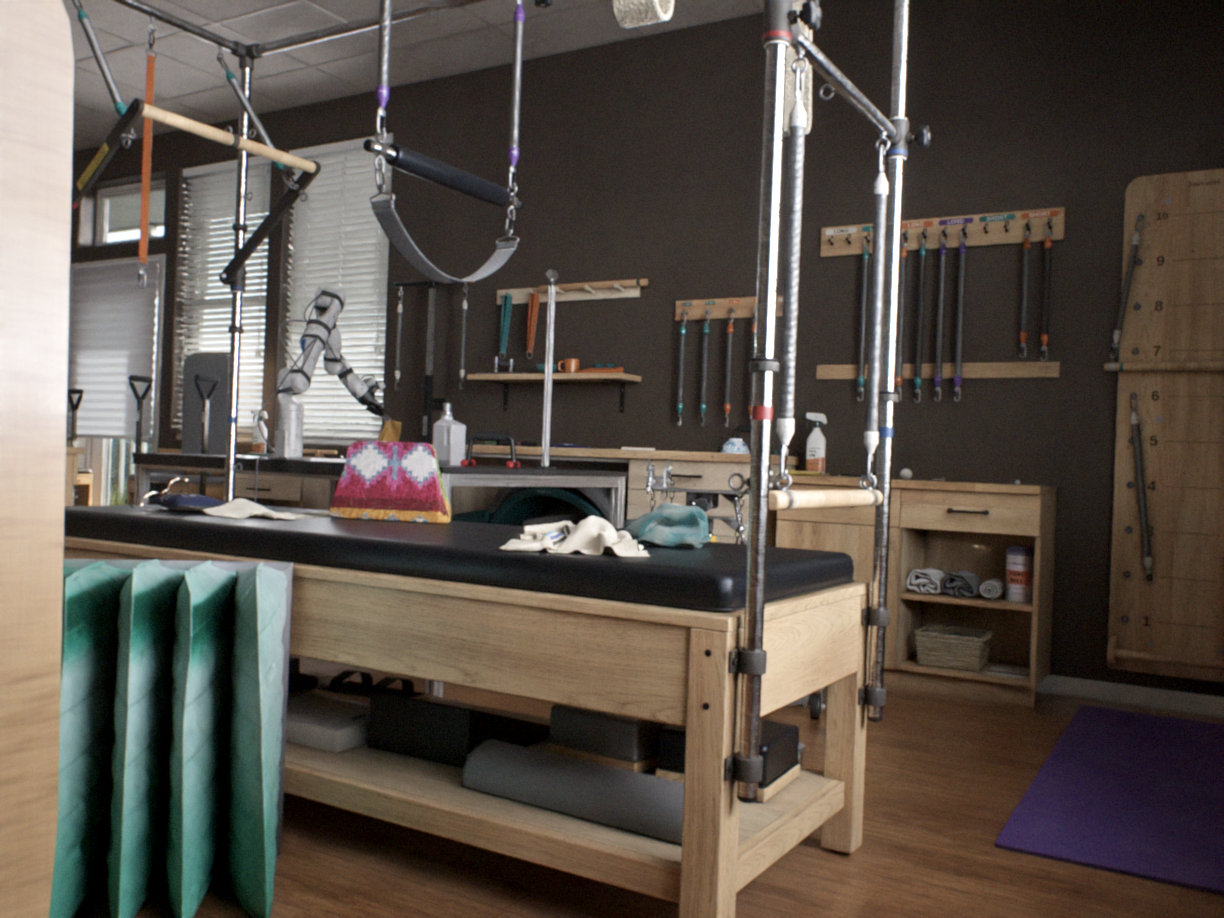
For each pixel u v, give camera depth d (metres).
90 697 1.806
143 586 1.758
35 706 0.473
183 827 1.738
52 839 0.480
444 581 1.991
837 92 1.959
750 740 1.651
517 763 2.052
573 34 5.045
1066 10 4.050
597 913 1.905
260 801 1.772
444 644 1.957
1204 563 3.735
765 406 1.652
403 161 2.278
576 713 2.300
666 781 1.920
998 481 4.141
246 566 2.097
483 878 2.043
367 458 2.716
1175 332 3.798
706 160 4.837
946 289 4.262
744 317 4.703
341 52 5.393
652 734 2.260
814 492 1.857
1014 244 4.130
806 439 4.557
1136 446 3.823
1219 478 3.717
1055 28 4.069
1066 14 4.049
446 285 5.624
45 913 0.477
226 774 2.029
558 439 5.228
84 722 1.775
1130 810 2.595
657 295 4.954
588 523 2.032
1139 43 3.916
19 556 0.466
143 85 6.004
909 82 4.358
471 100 5.563
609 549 1.950
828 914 1.940
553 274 3.871
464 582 1.983
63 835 1.725
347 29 3.082
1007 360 4.134
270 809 1.855
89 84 6.025
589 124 5.173
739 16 4.762
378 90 2.231
